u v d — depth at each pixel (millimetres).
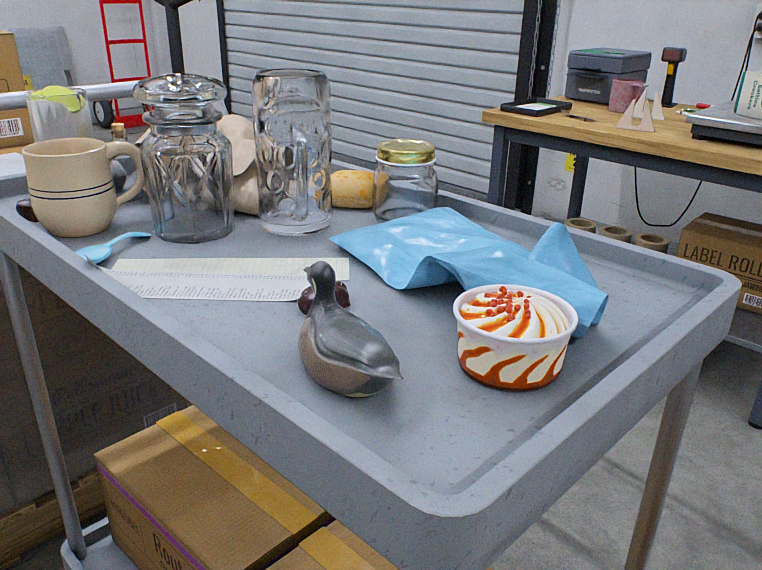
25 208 799
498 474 370
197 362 487
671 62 2147
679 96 2634
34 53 4742
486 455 423
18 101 931
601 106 2197
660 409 1866
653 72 2678
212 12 4704
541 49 2989
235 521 960
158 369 546
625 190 2913
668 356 509
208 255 716
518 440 438
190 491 1014
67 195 721
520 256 560
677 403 681
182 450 1103
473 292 534
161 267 682
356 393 463
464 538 350
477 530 352
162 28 5247
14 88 1652
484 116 2082
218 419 490
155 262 694
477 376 494
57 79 4870
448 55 3301
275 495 1010
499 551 382
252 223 812
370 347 453
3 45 1605
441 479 402
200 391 498
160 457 1085
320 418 414
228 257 712
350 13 3686
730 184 1664
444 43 3297
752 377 2030
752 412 1787
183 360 504
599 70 2193
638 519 762
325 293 511
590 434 433
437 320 590
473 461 418
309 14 3923
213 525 952
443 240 710
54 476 1051
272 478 1045
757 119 1681
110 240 750
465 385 496
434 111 3471
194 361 490
